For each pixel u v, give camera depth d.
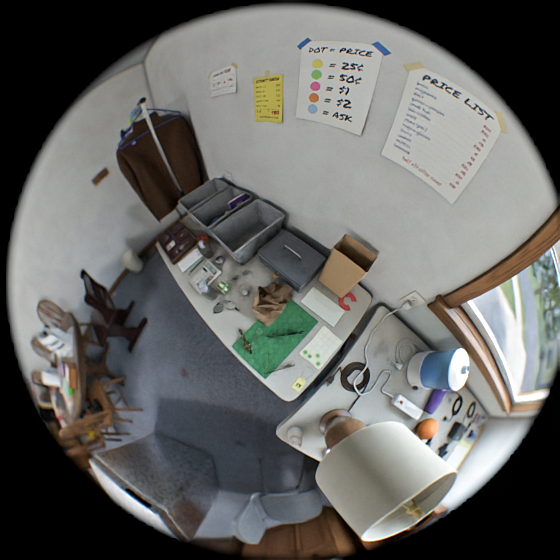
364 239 0.539
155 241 1.714
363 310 0.670
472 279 0.272
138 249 1.540
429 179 0.229
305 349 0.601
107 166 0.574
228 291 0.695
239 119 0.420
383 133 0.225
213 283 0.709
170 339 1.251
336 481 0.127
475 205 0.168
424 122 0.133
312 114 0.284
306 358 0.586
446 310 0.382
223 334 0.617
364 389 0.524
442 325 0.469
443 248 0.315
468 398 0.399
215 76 0.223
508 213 0.091
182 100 0.393
